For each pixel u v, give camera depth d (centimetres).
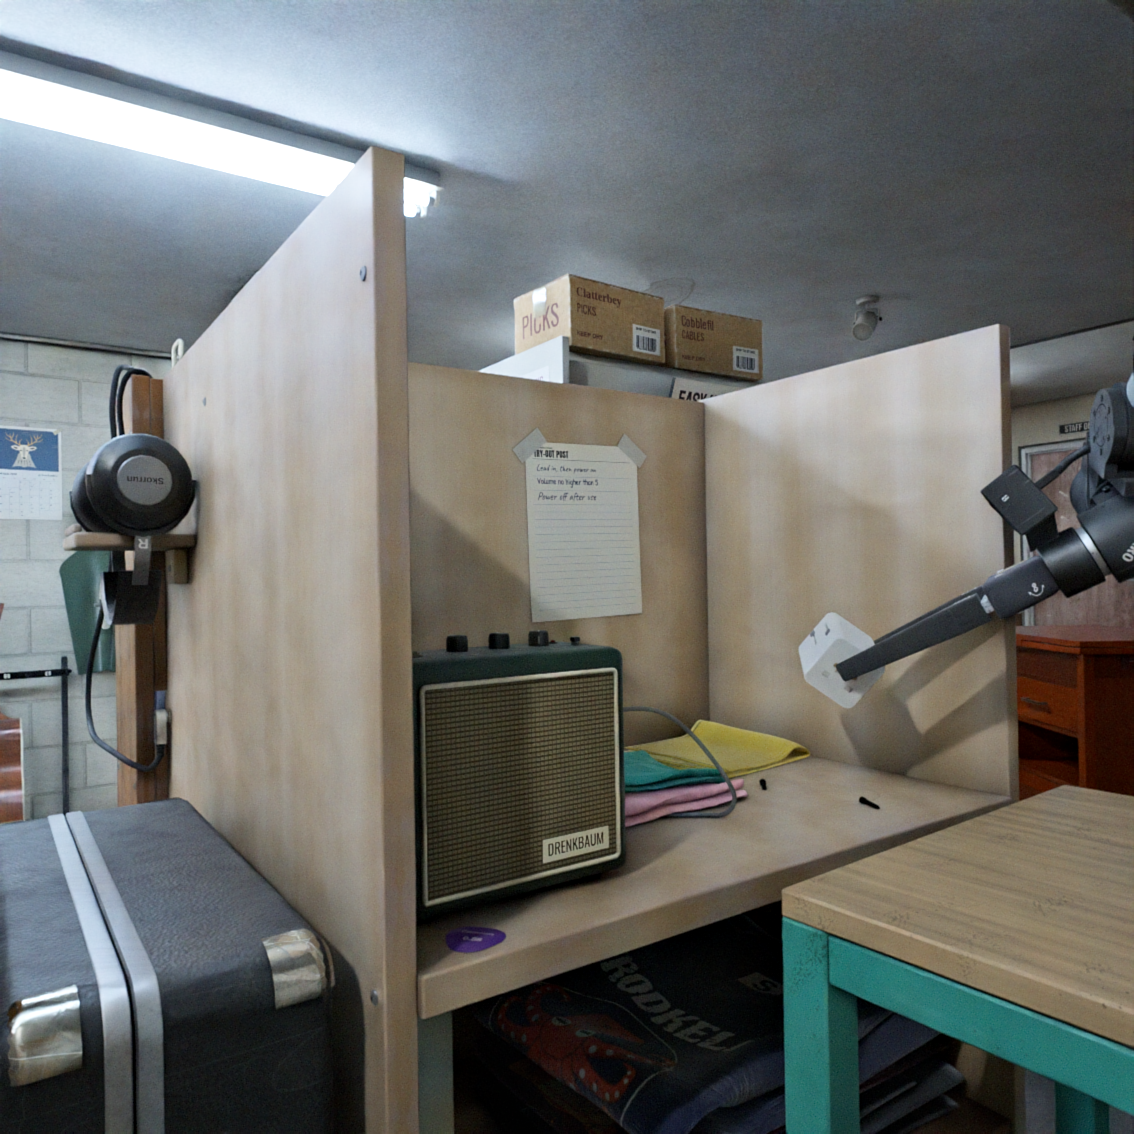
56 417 377.8
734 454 100.4
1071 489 71.7
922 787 77.5
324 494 48.0
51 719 374.9
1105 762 253.8
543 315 197.5
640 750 85.8
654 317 206.2
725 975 83.7
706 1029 72.7
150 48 170.3
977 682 76.2
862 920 44.7
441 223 256.8
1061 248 285.2
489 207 246.2
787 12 162.6
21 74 171.6
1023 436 652.4
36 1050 34.8
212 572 71.1
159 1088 37.1
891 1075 71.6
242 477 62.8
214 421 70.0
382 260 42.1
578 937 47.6
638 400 98.5
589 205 246.0
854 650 70.9
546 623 90.9
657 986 79.6
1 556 365.5
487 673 50.2
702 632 103.7
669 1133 57.8
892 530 83.1
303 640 51.4
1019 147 216.3
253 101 189.7
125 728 93.0
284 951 41.4
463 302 330.9
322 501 48.3
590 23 164.9
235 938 42.4
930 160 222.3
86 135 186.4
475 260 287.2
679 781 74.4
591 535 94.3
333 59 174.9
